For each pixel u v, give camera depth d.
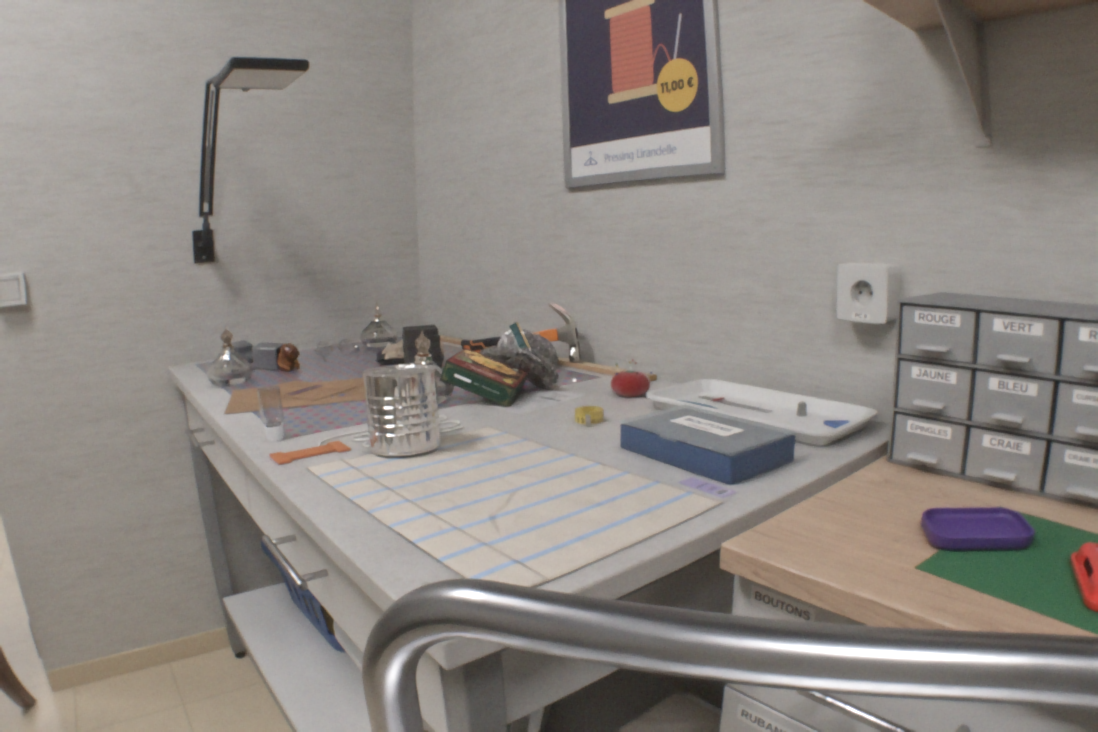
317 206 1.938
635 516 0.700
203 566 1.833
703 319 1.286
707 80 1.182
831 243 1.047
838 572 0.550
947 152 0.864
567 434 1.011
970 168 0.840
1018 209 0.793
